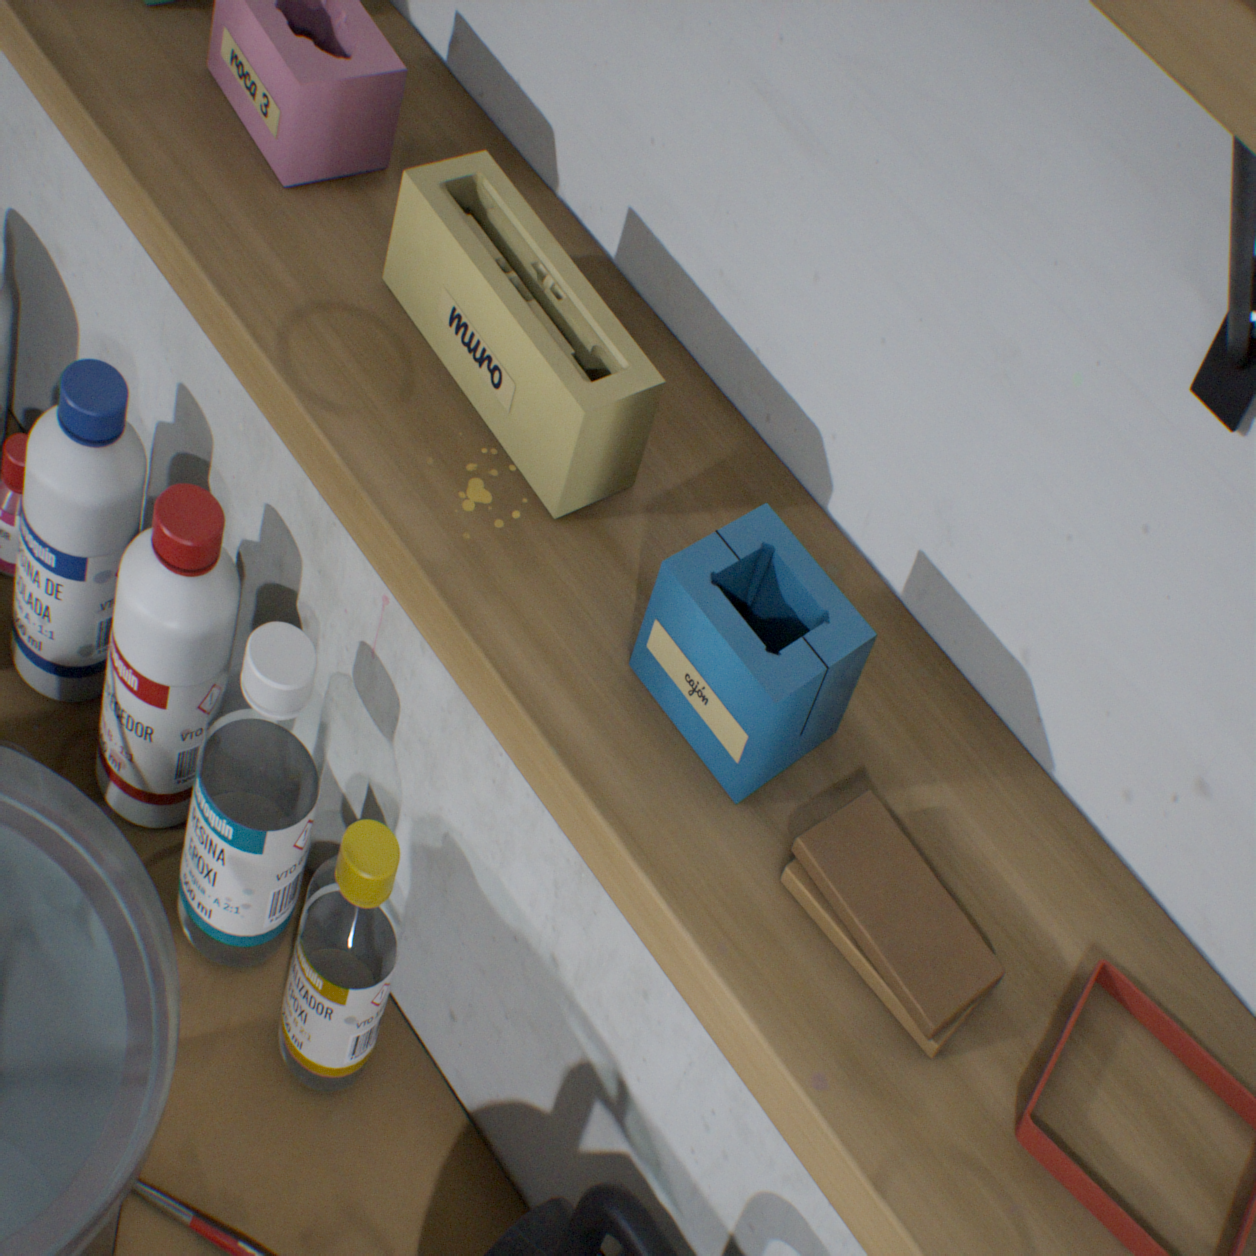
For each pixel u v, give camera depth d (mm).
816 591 665
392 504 683
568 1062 1004
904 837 652
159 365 1137
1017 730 728
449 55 873
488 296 707
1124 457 663
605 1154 1000
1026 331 680
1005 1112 610
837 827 644
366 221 779
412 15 886
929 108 687
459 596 666
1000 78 662
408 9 887
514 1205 1057
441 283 728
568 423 688
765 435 787
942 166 689
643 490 736
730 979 604
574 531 708
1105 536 677
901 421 732
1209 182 615
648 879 618
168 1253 972
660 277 809
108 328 1172
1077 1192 598
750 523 675
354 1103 1061
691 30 761
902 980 612
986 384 699
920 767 695
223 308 719
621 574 702
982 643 730
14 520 1175
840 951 627
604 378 695
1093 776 707
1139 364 650
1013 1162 599
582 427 684
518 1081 1043
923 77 686
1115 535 674
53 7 794
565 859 961
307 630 1088
